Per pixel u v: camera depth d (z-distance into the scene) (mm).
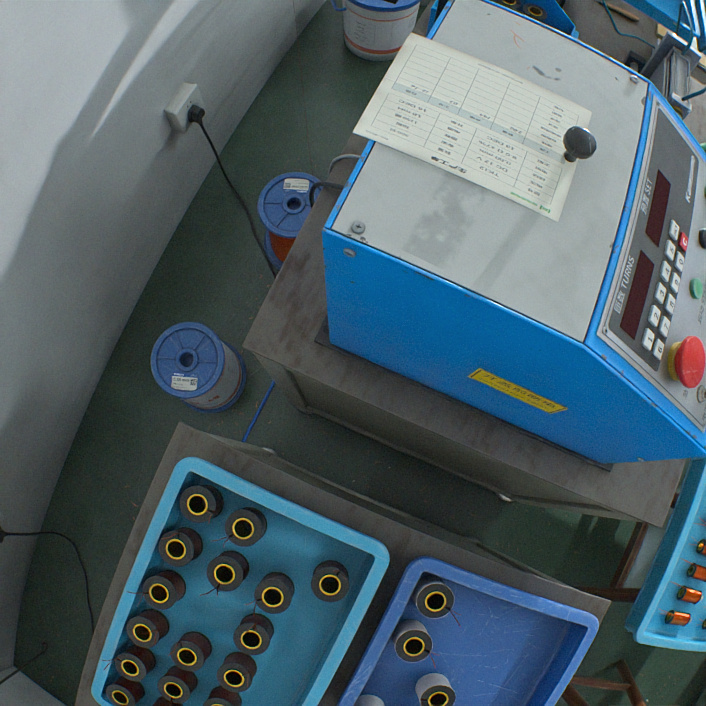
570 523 1386
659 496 693
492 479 1126
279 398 1421
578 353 373
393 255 369
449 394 691
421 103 390
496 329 403
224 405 1400
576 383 435
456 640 643
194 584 646
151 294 1458
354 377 709
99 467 1373
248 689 622
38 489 1262
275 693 623
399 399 706
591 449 638
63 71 741
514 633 646
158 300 1455
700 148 445
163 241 1451
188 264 1475
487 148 385
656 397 403
